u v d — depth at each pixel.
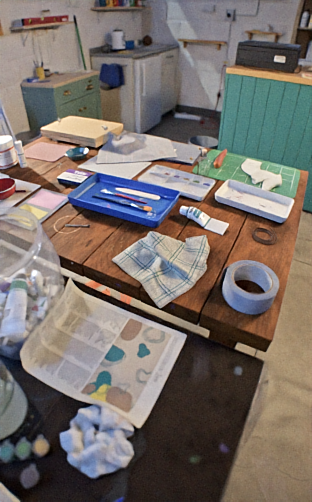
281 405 1.160
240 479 0.964
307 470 0.969
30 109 2.531
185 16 3.339
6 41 2.154
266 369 1.290
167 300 0.611
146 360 0.541
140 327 0.597
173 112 4.167
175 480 0.391
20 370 0.527
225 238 0.757
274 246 0.730
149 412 0.467
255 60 1.899
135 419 0.450
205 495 0.375
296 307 1.546
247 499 0.916
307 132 1.873
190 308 0.594
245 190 0.923
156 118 3.576
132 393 0.494
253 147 2.132
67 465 0.408
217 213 0.841
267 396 1.195
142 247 0.728
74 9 2.618
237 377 0.510
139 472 0.401
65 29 2.615
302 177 1.008
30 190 0.965
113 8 2.799
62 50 2.685
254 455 1.022
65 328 0.597
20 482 0.389
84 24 2.801
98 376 0.519
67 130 1.251
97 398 0.482
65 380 0.512
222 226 0.791
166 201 0.884
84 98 2.646
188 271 0.655
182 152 1.135
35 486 0.385
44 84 2.288
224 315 0.579
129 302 1.604
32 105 2.491
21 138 2.596
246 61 1.931
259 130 2.035
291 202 0.854
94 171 1.048
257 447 1.043
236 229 0.784
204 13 3.220
